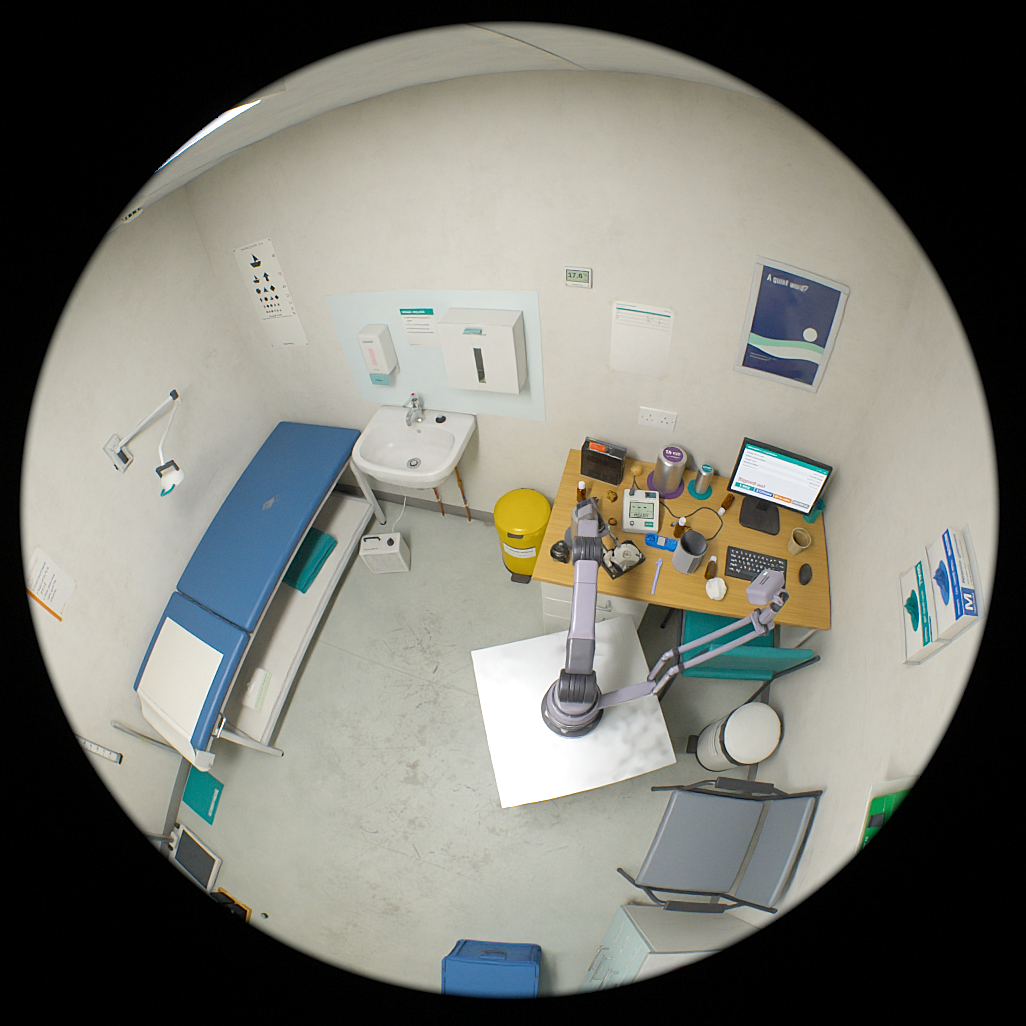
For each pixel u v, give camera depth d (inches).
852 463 55.17
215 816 63.64
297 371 81.83
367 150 41.40
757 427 61.45
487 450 85.88
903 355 37.54
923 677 26.43
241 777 70.77
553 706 47.29
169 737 53.55
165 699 55.13
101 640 50.48
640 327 55.49
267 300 67.29
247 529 75.97
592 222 45.12
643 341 57.13
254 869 56.64
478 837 64.68
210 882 50.06
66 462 41.32
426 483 74.39
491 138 38.24
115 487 53.58
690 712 75.17
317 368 79.71
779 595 35.73
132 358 51.20
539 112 33.98
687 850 45.33
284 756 74.69
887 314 36.67
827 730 43.95
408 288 60.36
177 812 61.89
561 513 69.88
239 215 51.63
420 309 62.94
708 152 32.14
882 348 40.89
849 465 56.27
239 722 71.23
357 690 83.86
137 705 55.93
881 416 45.42
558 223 46.51
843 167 24.65
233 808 65.73
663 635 85.51
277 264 60.05
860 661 41.71
